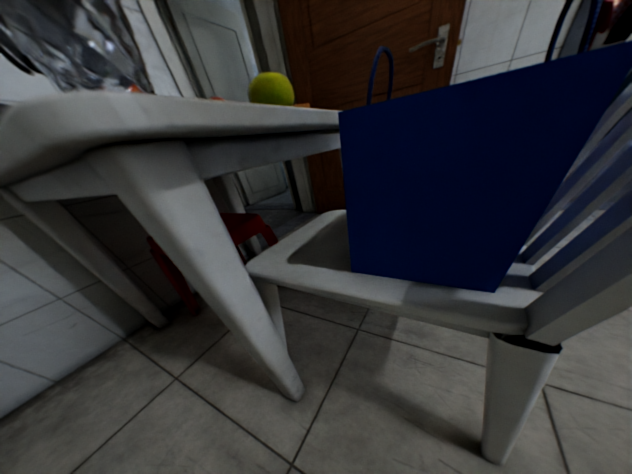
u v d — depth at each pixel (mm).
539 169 153
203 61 1819
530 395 228
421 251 242
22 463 480
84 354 713
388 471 380
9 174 244
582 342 529
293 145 342
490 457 361
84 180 241
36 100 114
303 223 1692
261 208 2381
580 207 217
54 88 551
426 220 217
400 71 1028
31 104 115
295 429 458
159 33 698
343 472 387
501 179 167
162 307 900
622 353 493
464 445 395
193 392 569
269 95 287
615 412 403
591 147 256
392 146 185
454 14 849
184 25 1653
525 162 154
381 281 284
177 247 213
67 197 313
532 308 198
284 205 2339
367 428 440
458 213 198
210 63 1868
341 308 767
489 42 938
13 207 535
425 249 238
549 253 866
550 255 854
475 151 163
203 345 711
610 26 2189
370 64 1061
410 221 225
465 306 224
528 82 130
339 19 1006
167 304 916
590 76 119
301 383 504
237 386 565
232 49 1997
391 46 987
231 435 467
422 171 188
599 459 354
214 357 660
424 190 198
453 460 379
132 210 202
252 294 300
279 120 240
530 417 416
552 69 123
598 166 226
